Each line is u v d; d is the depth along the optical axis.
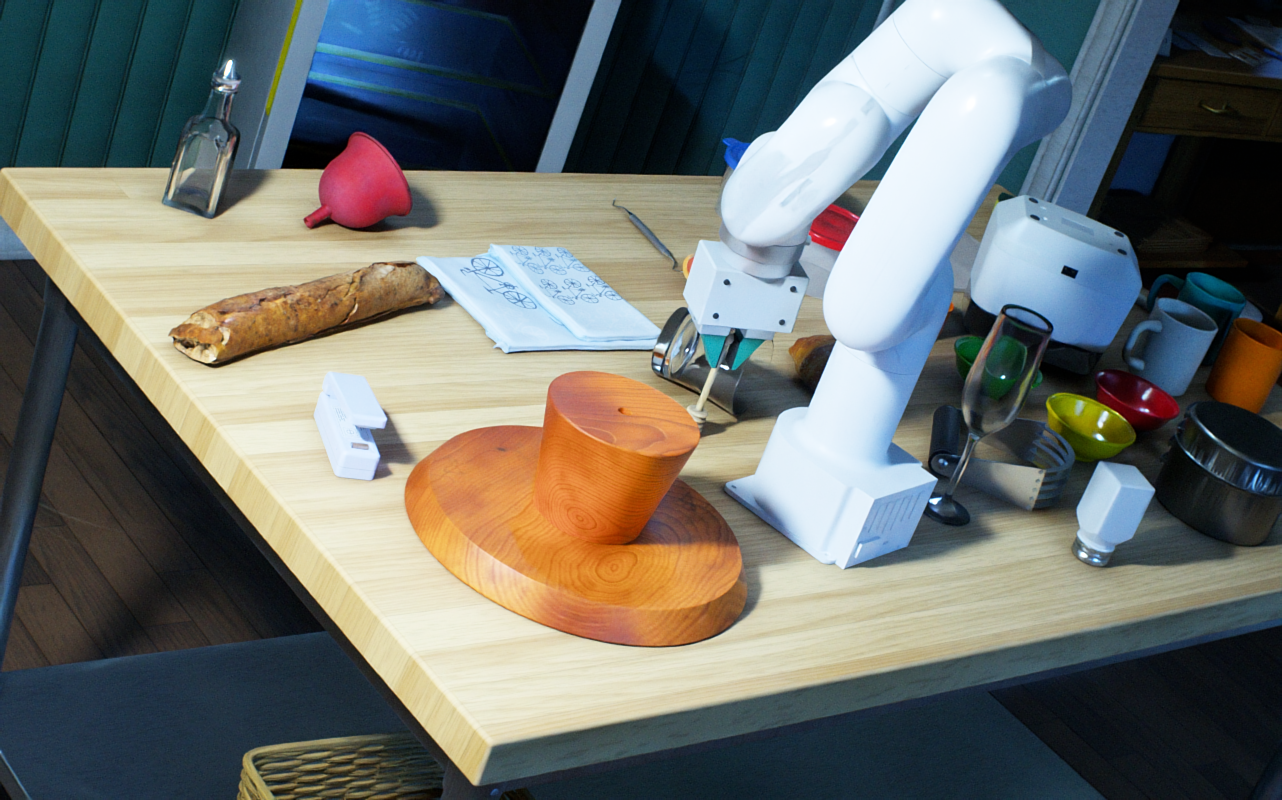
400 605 1.733
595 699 1.708
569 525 1.850
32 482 2.300
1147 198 5.717
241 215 2.251
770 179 1.928
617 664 1.761
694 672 1.787
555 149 3.582
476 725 1.631
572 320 2.245
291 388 1.975
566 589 1.780
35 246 2.118
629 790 2.683
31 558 3.123
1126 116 4.560
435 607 1.747
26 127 3.747
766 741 2.871
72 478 3.337
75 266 2.056
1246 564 2.309
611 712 1.700
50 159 3.814
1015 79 1.790
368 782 2.436
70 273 2.065
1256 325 2.712
